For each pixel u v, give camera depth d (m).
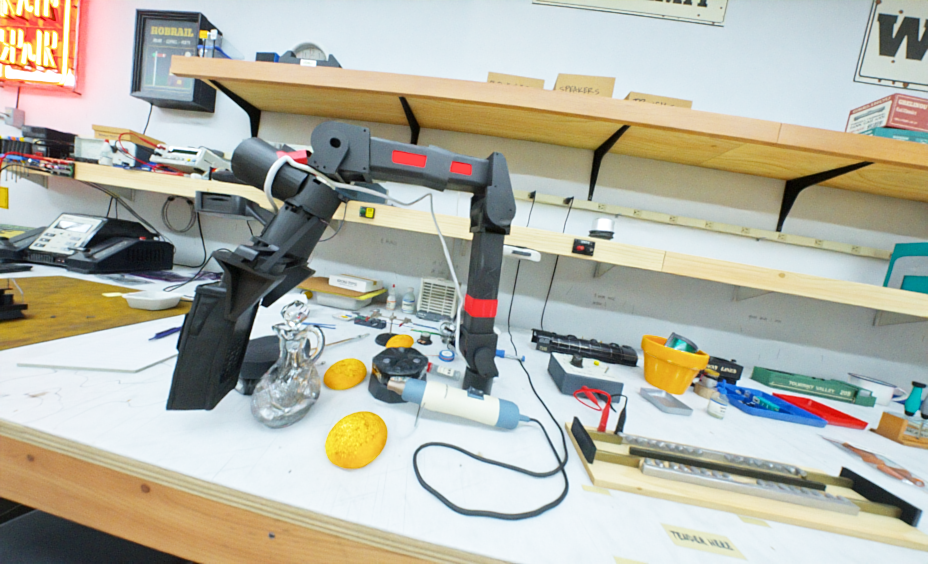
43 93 1.038
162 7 0.958
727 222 0.839
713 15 0.788
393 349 0.423
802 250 0.823
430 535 0.193
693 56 0.807
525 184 0.890
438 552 0.189
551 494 0.248
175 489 0.209
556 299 0.911
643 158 0.847
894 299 0.543
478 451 0.292
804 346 0.846
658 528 0.228
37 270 0.638
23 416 0.227
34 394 0.253
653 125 0.610
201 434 0.246
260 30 0.930
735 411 0.504
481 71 0.872
